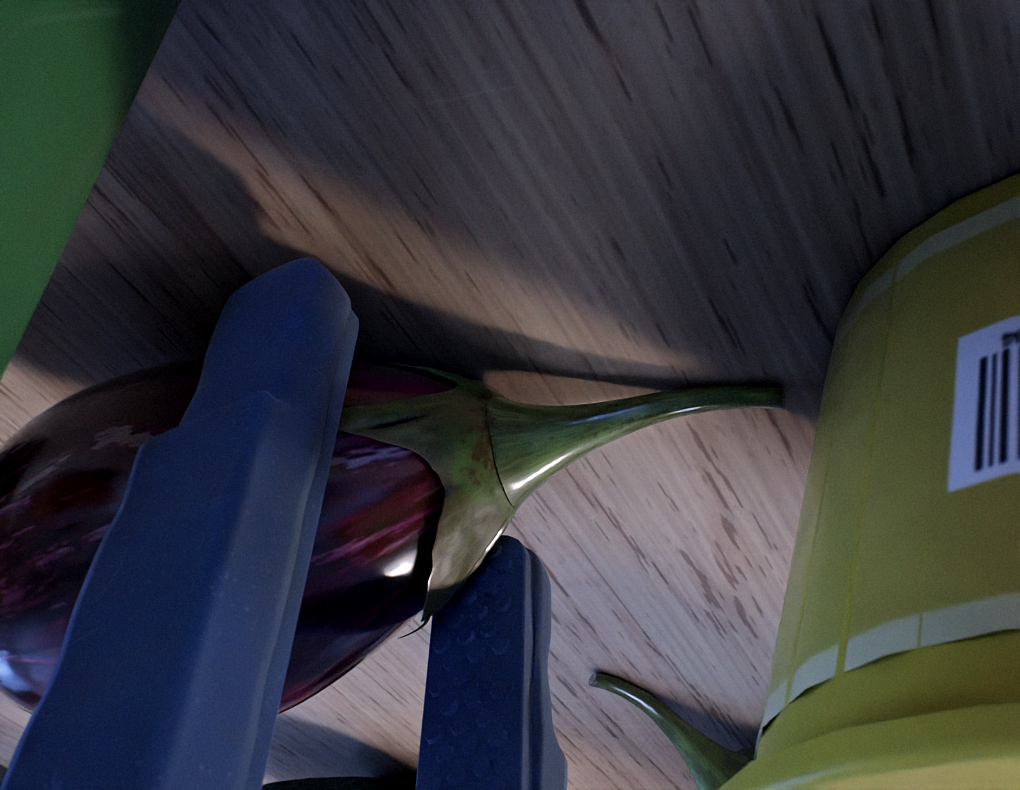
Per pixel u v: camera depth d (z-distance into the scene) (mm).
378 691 315
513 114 150
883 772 99
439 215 167
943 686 104
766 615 240
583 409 185
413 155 159
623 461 206
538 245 168
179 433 140
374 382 181
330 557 169
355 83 151
